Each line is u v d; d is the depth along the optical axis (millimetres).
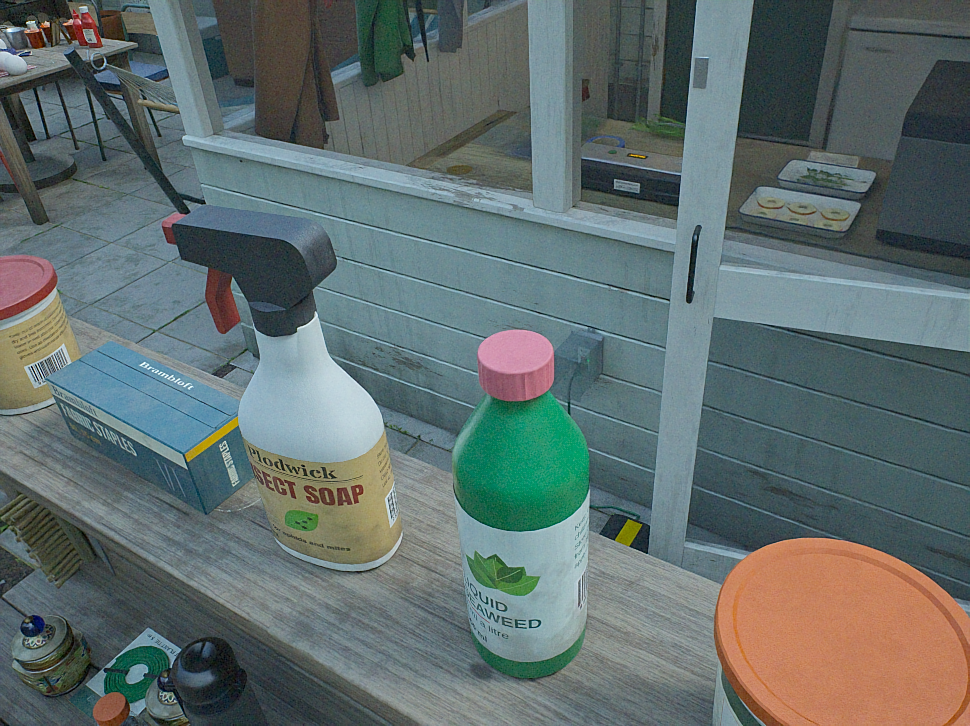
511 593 401
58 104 6066
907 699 313
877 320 1448
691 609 479
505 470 361
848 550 371
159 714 935
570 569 402
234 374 3024
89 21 4237
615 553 517
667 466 1825
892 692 315
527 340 360
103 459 623
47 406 684
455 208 2115
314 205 2418
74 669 1050
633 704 432
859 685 318
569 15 1688
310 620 488
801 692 318
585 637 467
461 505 389
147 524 563
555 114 1803
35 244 4066
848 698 314
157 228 4138
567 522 380
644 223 1869
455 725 428
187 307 3457
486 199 2031
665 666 449
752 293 1505
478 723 428
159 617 1136
